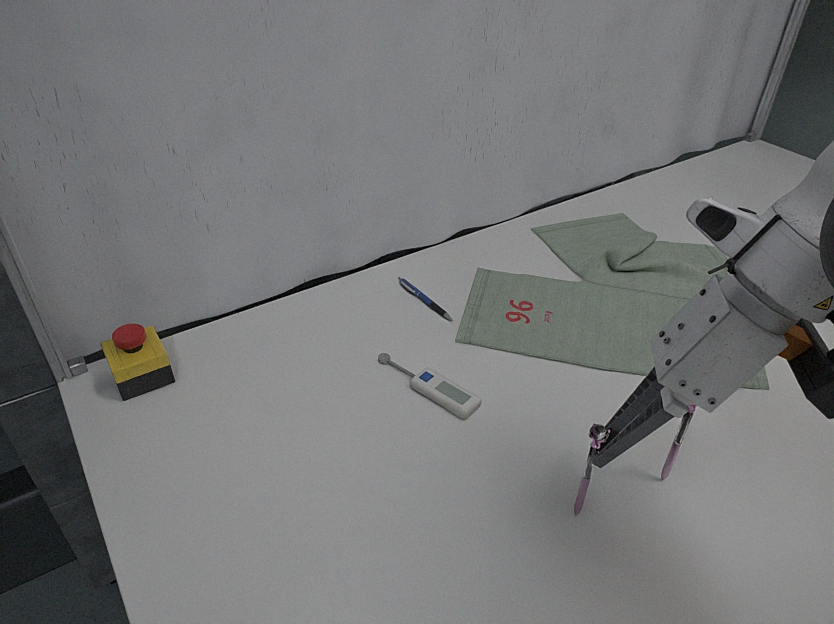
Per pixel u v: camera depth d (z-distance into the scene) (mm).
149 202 824
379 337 935
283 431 789
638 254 1119
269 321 961
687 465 756
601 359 897
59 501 1140
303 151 911
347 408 821
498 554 660
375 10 868
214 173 856
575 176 1282
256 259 961
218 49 778
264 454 759
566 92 1144
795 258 453
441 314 973
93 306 866
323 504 705
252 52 800
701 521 695
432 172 1057
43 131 719
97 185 779
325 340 928
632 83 1231
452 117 1029
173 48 748
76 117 725
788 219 458
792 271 455
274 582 632
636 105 1278
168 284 903
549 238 1158
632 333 944
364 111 940
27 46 666
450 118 1027
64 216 782
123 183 792
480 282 1044
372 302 1003
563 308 991
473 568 647
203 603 614
